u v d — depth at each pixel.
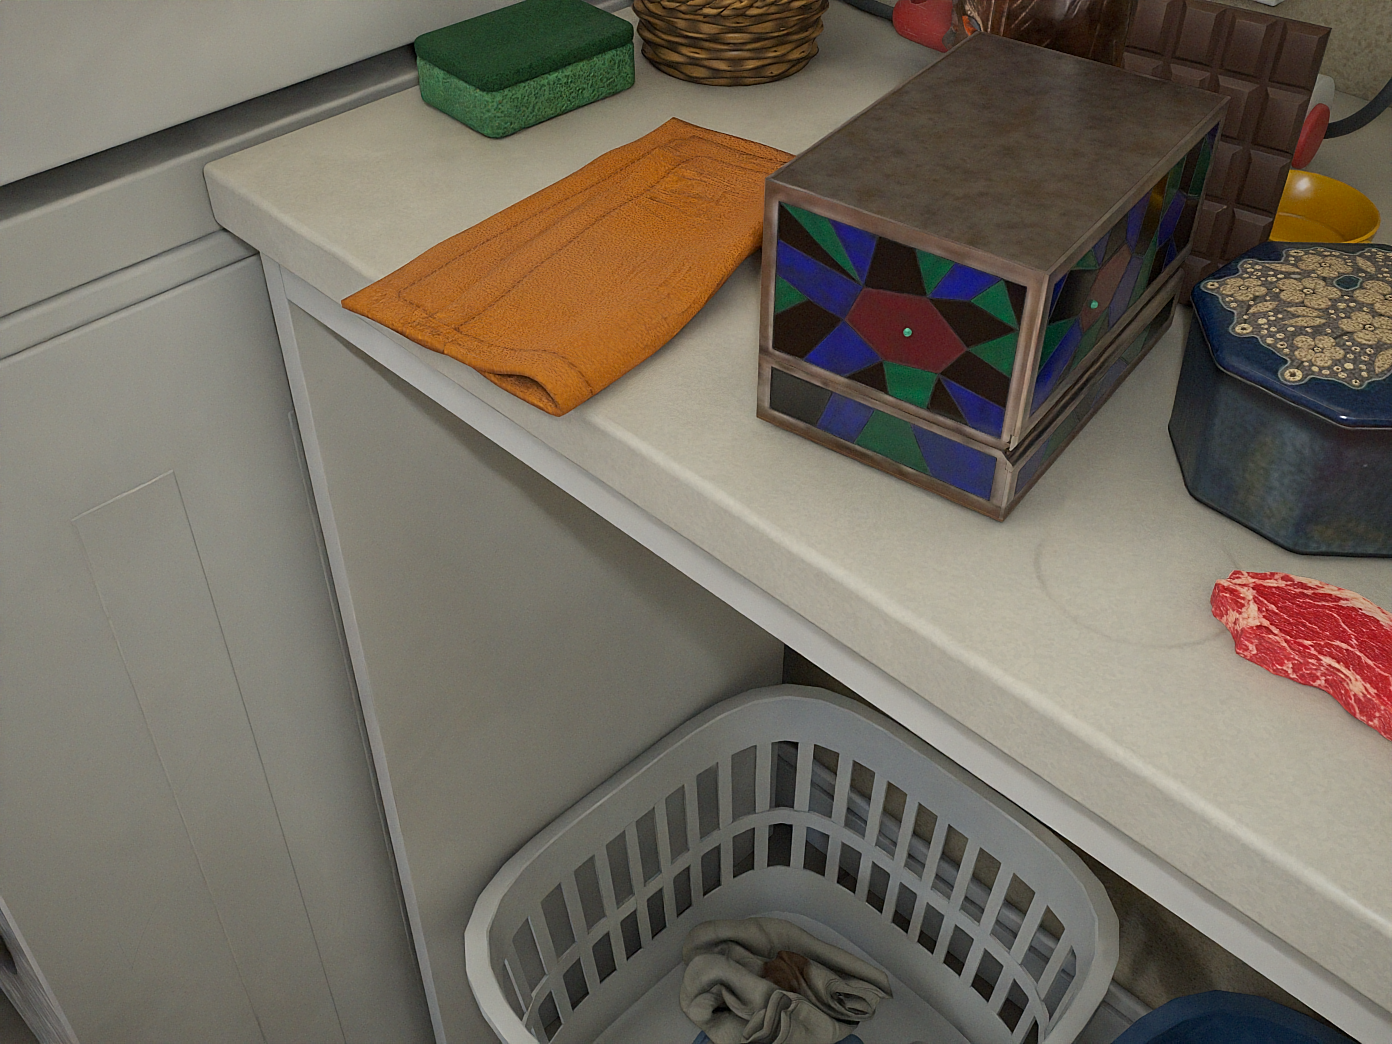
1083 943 1.113
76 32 0.634
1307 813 0.399
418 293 0.590
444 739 1.006
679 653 1.181
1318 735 0.420
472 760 1.042
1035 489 0.504
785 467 0.512
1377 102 0.640
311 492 0.860
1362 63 0.734
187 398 0.766
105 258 0.694
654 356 0.564
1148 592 0.465
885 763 1.247
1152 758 0.414
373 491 0.842
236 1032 1.060
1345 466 0.449
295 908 1.039
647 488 0.531
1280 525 0.474
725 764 1.277
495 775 1.073
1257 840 0.394
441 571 0.919
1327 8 0.734
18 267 0.666
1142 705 0.429
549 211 0.642
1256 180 0.545
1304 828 0.396
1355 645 0.434
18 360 0.687
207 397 0.775
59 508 0.742
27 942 0.869
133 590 0.799
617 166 0.672
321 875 1.044
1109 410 0.539
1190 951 1.156
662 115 0.722
